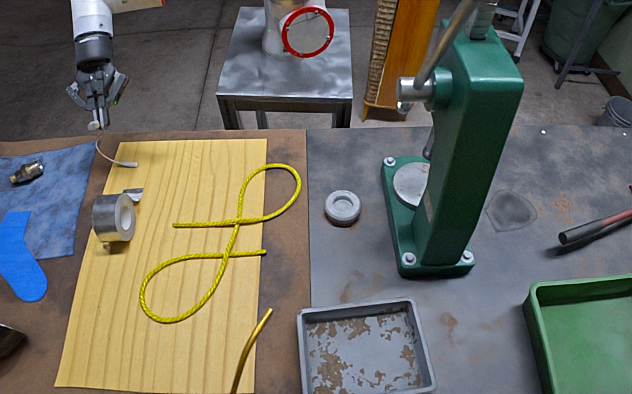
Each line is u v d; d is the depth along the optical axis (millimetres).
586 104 2454
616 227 784
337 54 1038
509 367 616
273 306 665
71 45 2691
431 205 600
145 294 666
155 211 767
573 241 707
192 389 579
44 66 2540
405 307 657
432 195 595
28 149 860
